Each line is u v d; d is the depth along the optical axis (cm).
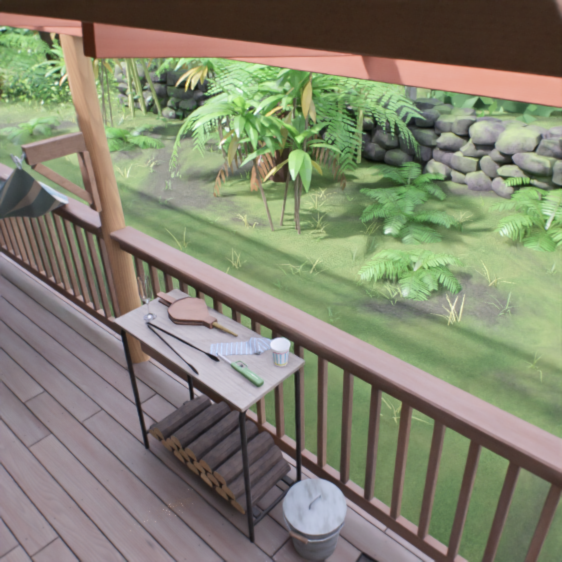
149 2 73.2
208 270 263.7
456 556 218.8
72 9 86.5
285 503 232.9
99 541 246.7
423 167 675.1
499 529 193.1
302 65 167.4
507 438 170.4
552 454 164.6
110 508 261.2
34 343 373.0
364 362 202.3
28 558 240.2
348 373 215.6
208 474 251.8
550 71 43.6
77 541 246.9
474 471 190.9
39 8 93.2
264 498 263.6
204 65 617.7
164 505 261.9
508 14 44.0
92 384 336.1
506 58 45.5
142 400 322.8
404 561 235.3
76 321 393.9
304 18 57.4
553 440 169.2
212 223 535.3
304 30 58.0
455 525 208.2
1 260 475.0
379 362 202.1
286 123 460.3
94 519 256.4
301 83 450.7
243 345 230.9
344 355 206.2
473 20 46.0
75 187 282.4
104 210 299.2
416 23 49.5
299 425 240.4
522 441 169.2
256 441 257.6
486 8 45.0
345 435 233.6
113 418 312.4
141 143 750.7
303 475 274.2
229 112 471.6
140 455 287.9
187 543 244.9
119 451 290.7
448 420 188.5
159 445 293.3
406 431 206.3
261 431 282.7
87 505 263.0
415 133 655.3
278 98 444.4
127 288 323.3
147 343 234.7
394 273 439.0
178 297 265.1
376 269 424.8
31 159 260.7
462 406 182.4
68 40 253.5
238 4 62.8
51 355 361.4
